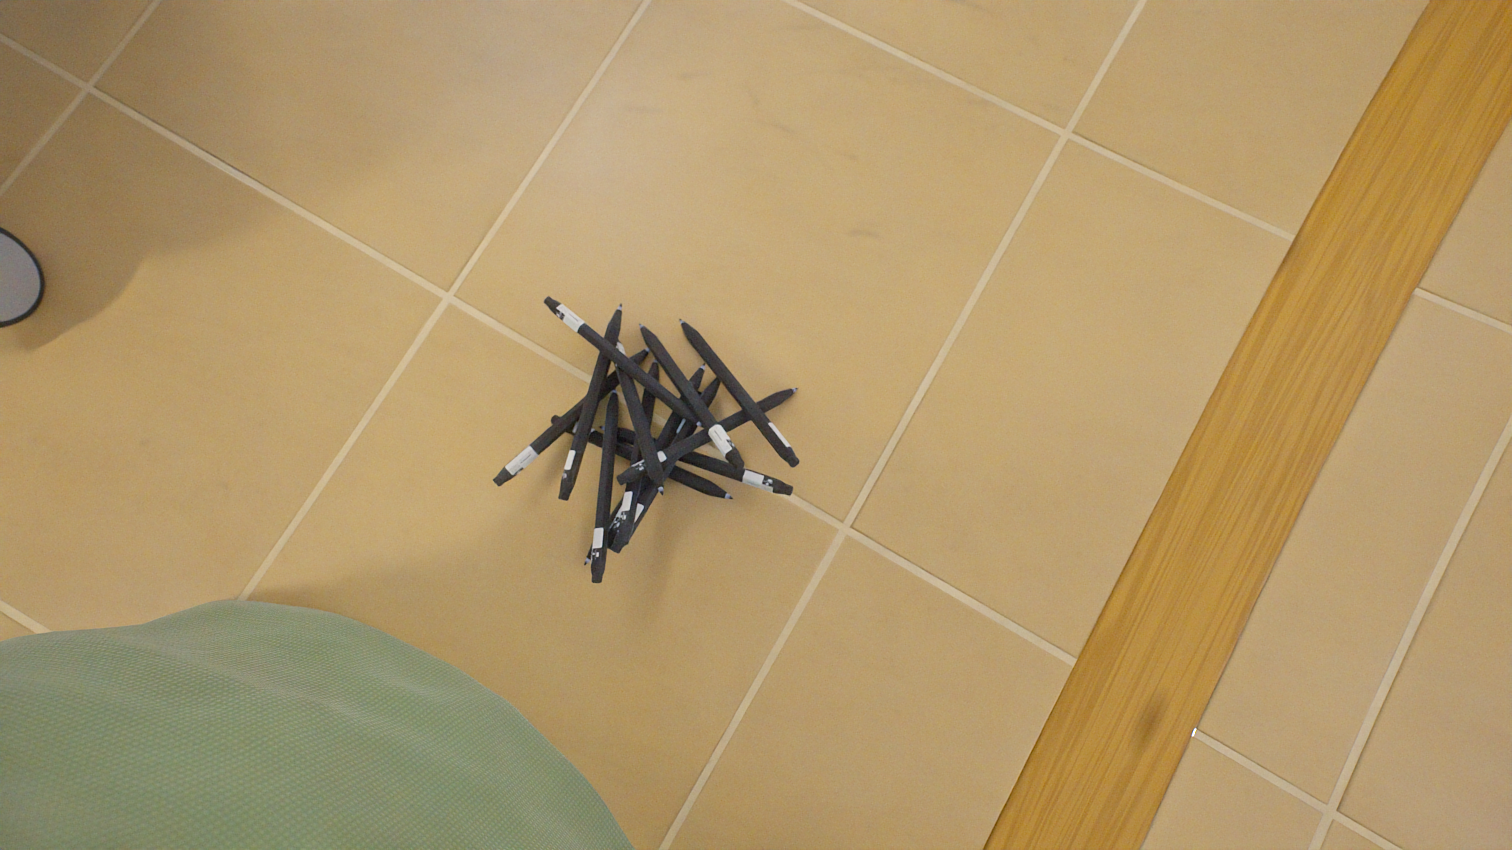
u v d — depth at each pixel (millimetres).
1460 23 491
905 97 504
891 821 423
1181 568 440
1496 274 462
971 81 503
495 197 506
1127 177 485
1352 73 490
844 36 514
